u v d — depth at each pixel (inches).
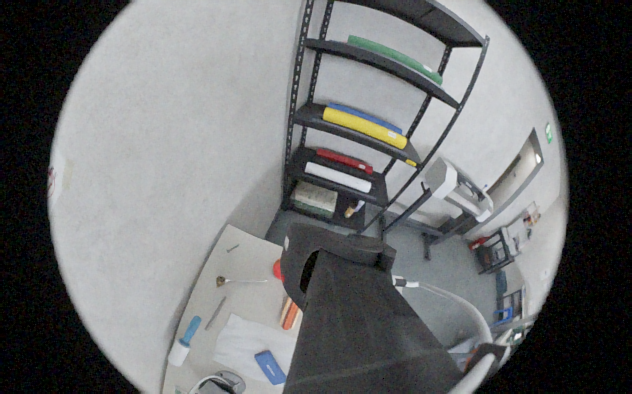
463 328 23.06
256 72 13.89
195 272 13.96
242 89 13.35
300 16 13.09
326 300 2.23
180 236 11.03
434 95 22.89
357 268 3.12
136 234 5.58
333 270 3.32
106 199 2.86
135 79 2.41
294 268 5.11
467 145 28.41
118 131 2.89
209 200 15.15
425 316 33.78
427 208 54.87
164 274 8.48
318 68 30.47
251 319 12.19
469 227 71.77
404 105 30.80
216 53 7.18
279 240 50.59
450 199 28.90
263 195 34.42
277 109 24.81
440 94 15.14
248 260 16.97
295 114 30.09
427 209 55.29
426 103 27.19
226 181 17.77
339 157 46.31
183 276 11.52
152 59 2.66
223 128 13.51
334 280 2.84
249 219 29.89
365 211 65.39
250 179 24.92
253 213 31.30
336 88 33.96
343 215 56.37
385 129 27.15
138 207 5.77
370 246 4.17
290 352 10.12
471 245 56.60
